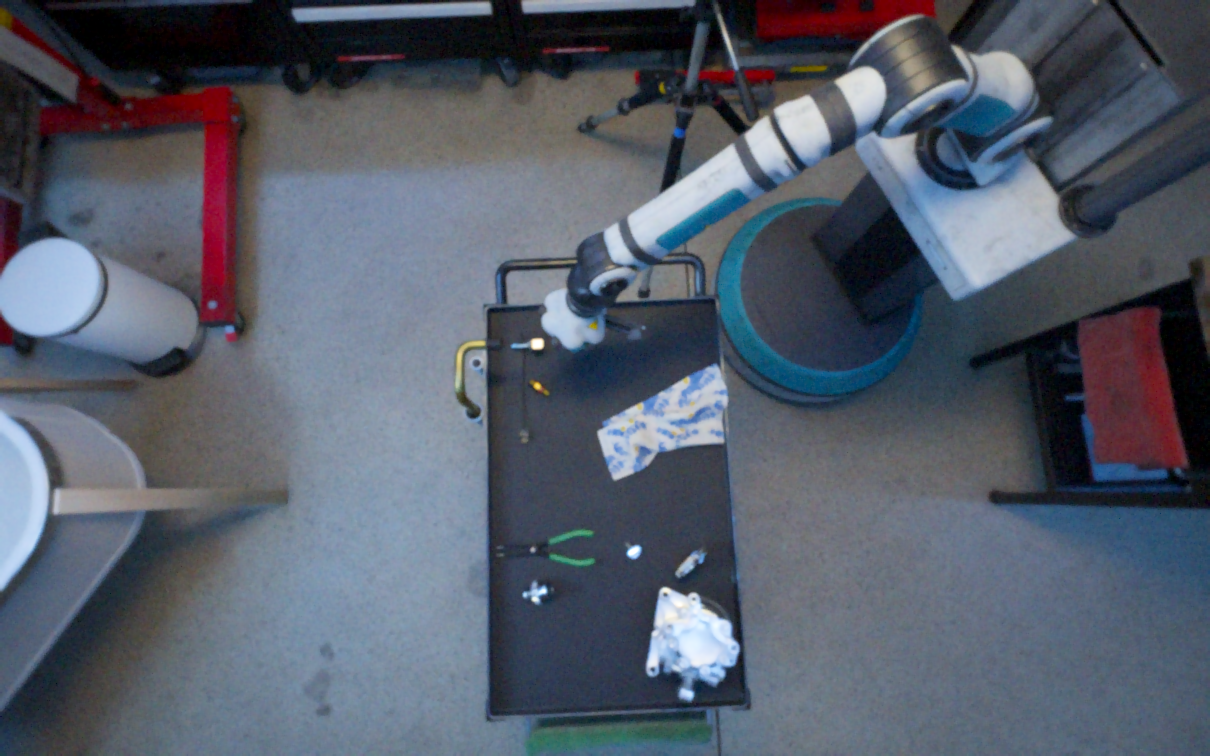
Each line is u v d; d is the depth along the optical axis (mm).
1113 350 1388
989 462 2028
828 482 2017
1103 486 1719
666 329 1251
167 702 1902
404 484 2018
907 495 2010
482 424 1256
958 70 668
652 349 1244
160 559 1977
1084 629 1936
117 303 1762
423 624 1941
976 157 972
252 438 2045
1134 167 922
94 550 1481
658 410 1221
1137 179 918
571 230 2172
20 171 1666
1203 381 1285
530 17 1941
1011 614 1945
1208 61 834
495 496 1193
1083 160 994
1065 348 1738
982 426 2049
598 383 1232
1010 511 2000
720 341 1217
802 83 2271
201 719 1894
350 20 1922
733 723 1890
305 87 2248
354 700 1903
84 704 1902
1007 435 2043
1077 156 1000
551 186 2201
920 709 1896
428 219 2180
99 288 1698
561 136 2235
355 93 2266
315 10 1855
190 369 2086
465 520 1997
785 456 2032
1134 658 1921
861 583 1962
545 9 1877
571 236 2168
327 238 2168
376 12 1863
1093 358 1443
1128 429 1362
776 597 1954
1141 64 847
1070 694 1903
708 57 2291
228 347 2099
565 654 1143
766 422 2052
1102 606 1948
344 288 2135
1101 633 1934
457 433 2047
